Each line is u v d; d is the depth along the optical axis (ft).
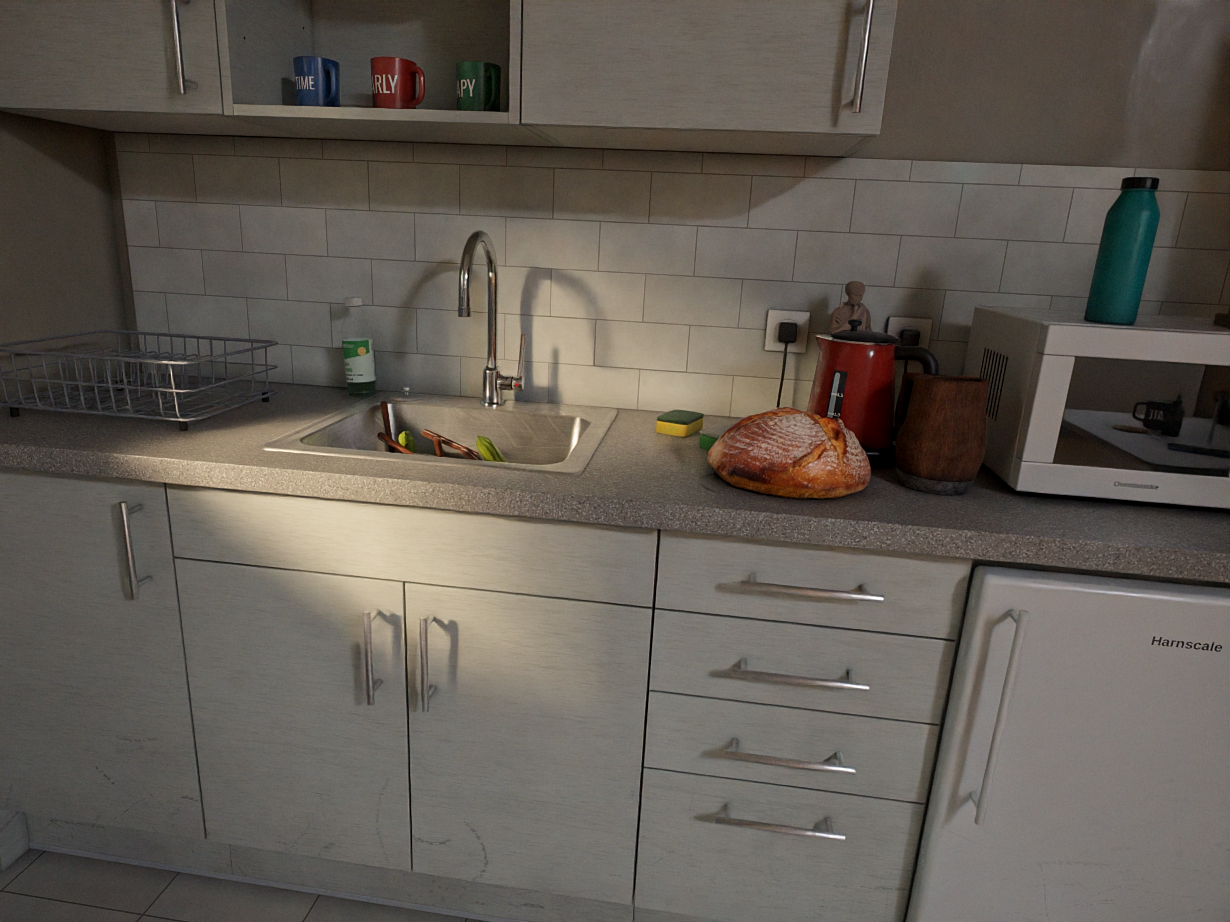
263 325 5.876
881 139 4.970
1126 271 3.803
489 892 4.901
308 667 4.377
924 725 3.945
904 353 4.355
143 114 4.577
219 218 5.700
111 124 5.181
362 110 4.315
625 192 5.255
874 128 3.983
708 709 4.093
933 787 4.012
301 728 4.498
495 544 4.009
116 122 5.051
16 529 4.403
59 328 5.429
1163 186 4.803
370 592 4.190
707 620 3.957
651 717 4.154
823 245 5.170
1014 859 3.931
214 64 4.360
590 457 4.375
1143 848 3.815
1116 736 3.680
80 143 5.474
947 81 4.831
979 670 3.687
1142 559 3.442
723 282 5.323
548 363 5.647
